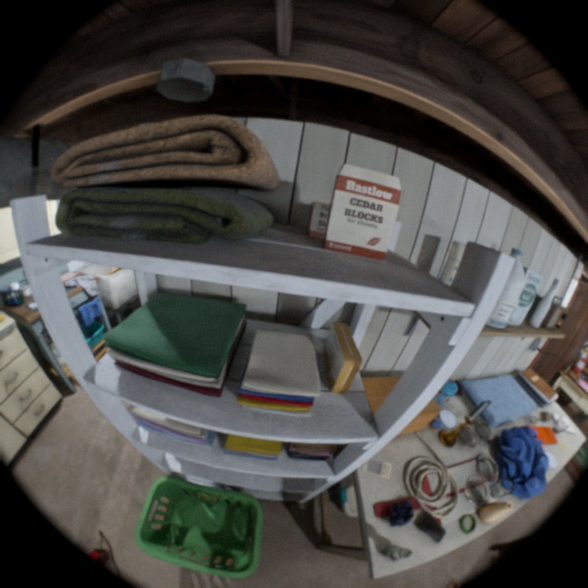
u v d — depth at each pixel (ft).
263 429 1.080
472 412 2.129
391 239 1.596
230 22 0.494
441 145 1.790
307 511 2.550
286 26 0.441
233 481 1.988
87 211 0.731
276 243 0.974
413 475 1.469
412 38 0.507
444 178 1.557
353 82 0.740
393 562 0.650
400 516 1.062
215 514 2.074
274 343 1.549
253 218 0.878
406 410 0.929
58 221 0.640
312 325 2.238
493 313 1.634
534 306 2.250
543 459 0.926
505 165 1.678
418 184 1.610
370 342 2.436
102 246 0.586
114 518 1.349
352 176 0.825
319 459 1.654
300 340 1.622
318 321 2.214
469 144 1.698
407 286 0.672
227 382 1.374
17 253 1.986
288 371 1.298
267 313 2.246
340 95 1.624
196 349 1.275
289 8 0.348
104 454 2.389
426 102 0.712
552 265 1.879
